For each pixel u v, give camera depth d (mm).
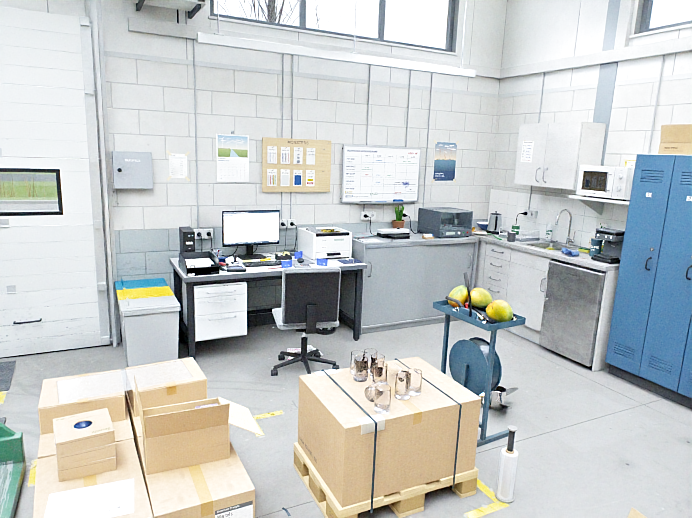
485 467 2944
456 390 2672
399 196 5544
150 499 1975
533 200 5531
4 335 4110
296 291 3720
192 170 4558
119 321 4536
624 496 2737
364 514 2524
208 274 4057
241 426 2253
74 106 4008
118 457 2226
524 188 5643
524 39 5514
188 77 4388
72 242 4194
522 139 5190
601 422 3504
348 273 4656
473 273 5497
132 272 4504
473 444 2638
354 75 5065
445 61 5435
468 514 2552
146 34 4180
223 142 4617
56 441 2010
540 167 5008
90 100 4046
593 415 3596
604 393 3943
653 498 2730
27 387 3678
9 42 3744
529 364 4442
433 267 5271
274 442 3111
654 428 3452
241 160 4722
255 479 2757
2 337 4107
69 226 4160
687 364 3694
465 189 5971
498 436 3229
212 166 4628
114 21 4061
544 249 4790
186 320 4474
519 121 5648
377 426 2336
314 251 4719
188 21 4300
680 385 3748
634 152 4495
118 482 2060
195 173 4574
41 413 2354
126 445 2316
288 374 4058
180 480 2089
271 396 3687
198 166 4574
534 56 5408
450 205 5920
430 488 2555
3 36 3721
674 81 4158
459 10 5450
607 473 2933
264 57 4639
